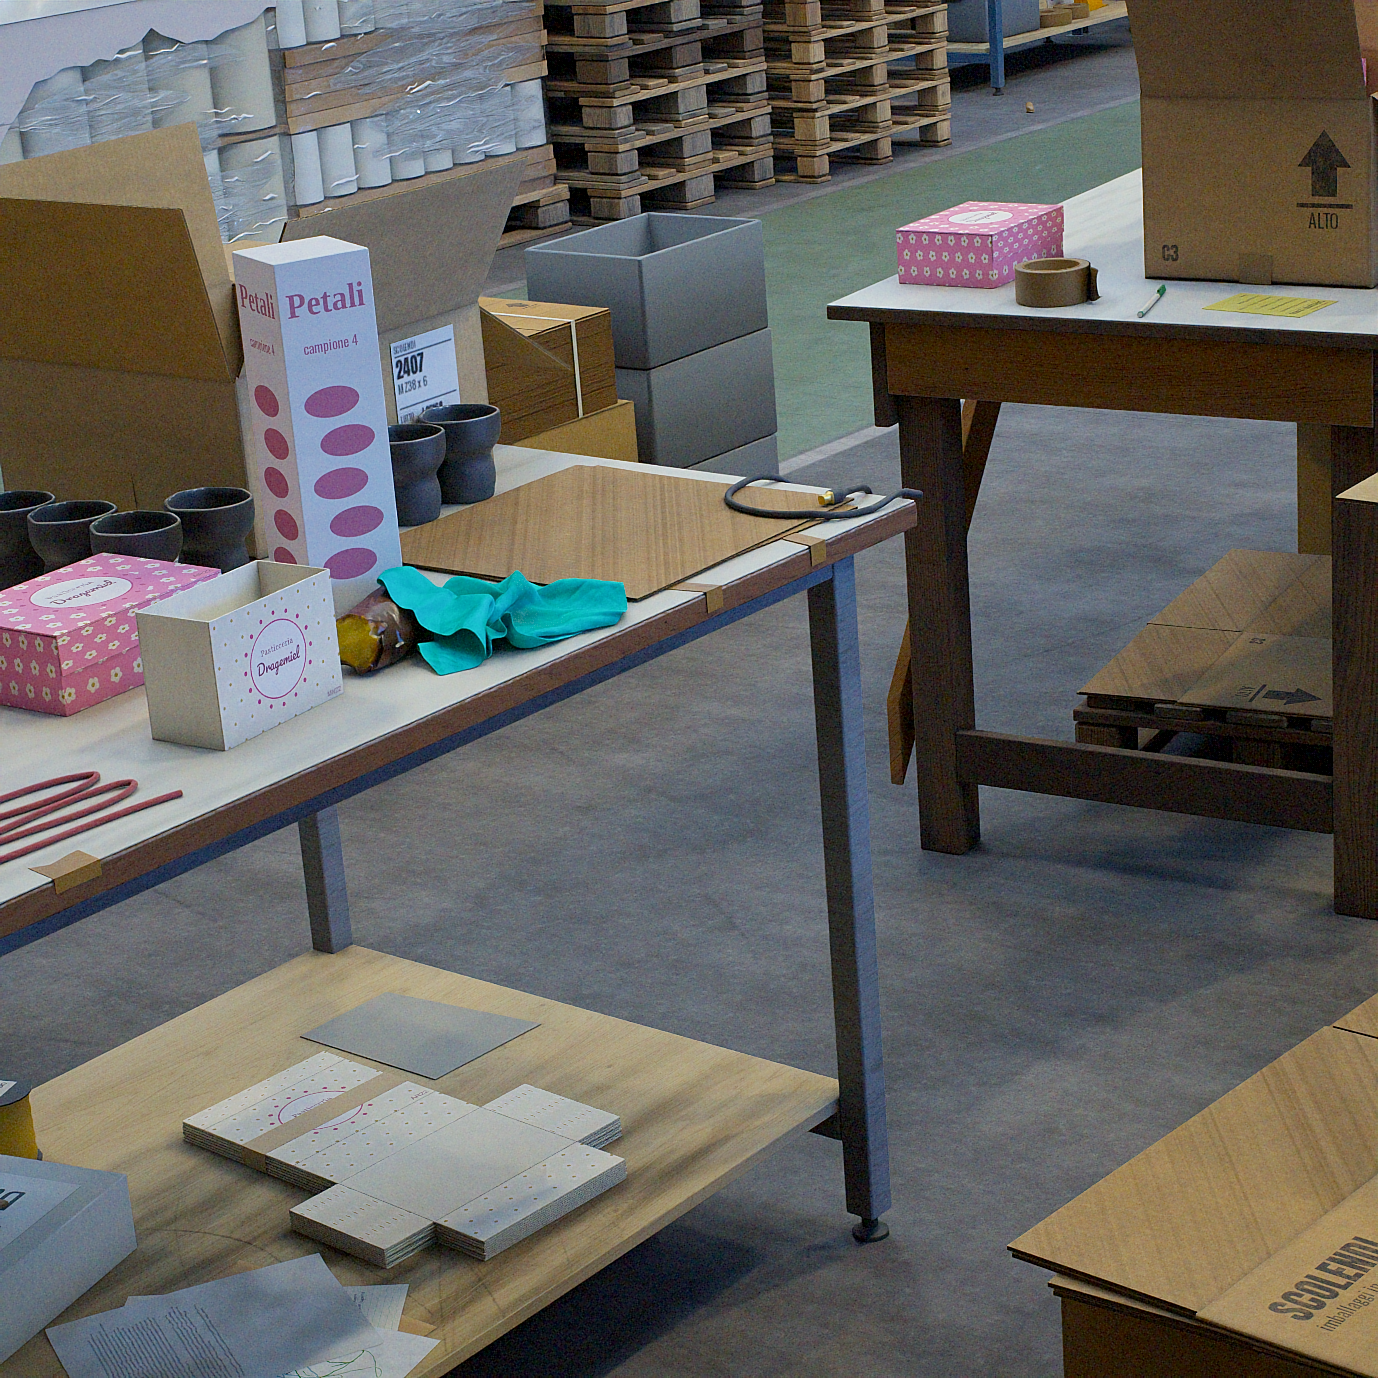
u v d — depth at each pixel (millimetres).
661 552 3203
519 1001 3876
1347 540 4197
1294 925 4360
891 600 5940
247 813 2628
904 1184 3725
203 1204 3425
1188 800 4455
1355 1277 1936
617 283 5969
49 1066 4223
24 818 2594
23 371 3438
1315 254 4279
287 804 2663
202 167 3722
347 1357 3091
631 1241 3292
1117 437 6970
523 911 4616
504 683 2862
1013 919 4453
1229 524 6255
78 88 8186
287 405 2959
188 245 3172
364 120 9195
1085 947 4342
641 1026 3779
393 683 2878
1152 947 4325
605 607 3037
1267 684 4876
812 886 4625
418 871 4799
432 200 3314
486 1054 3737
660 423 6044
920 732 4663
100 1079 3750
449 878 4762
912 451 4516
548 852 4834
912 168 10559
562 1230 3309
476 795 5098
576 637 2970
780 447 7109
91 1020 4358
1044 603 5851
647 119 10117
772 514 3292
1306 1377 1935
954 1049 4065
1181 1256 1977
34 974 4528
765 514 3298
